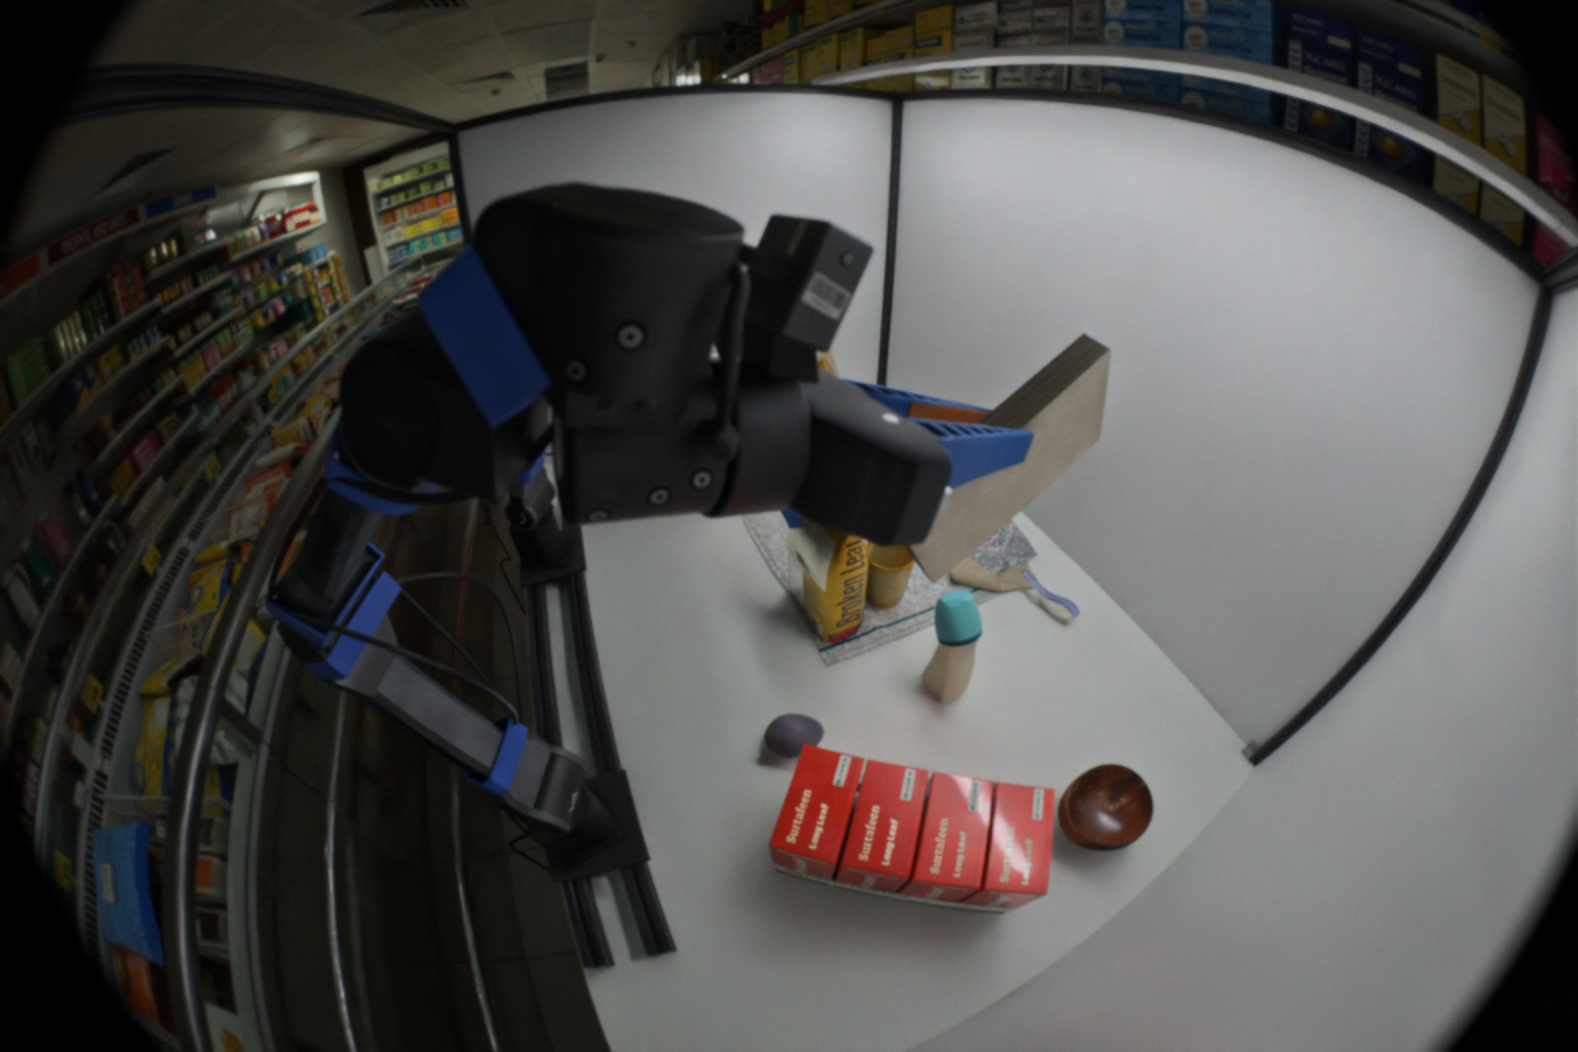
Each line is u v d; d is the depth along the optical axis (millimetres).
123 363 907
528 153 760
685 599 857
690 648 779
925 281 1125
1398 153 223
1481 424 192
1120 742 620
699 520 1017
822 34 1316
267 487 1242
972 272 970
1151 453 697
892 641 790
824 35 1359
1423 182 229
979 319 998
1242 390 519
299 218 2763
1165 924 272
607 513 160
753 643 789
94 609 383
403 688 331
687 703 702
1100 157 596
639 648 775
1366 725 235
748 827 561
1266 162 362
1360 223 278
